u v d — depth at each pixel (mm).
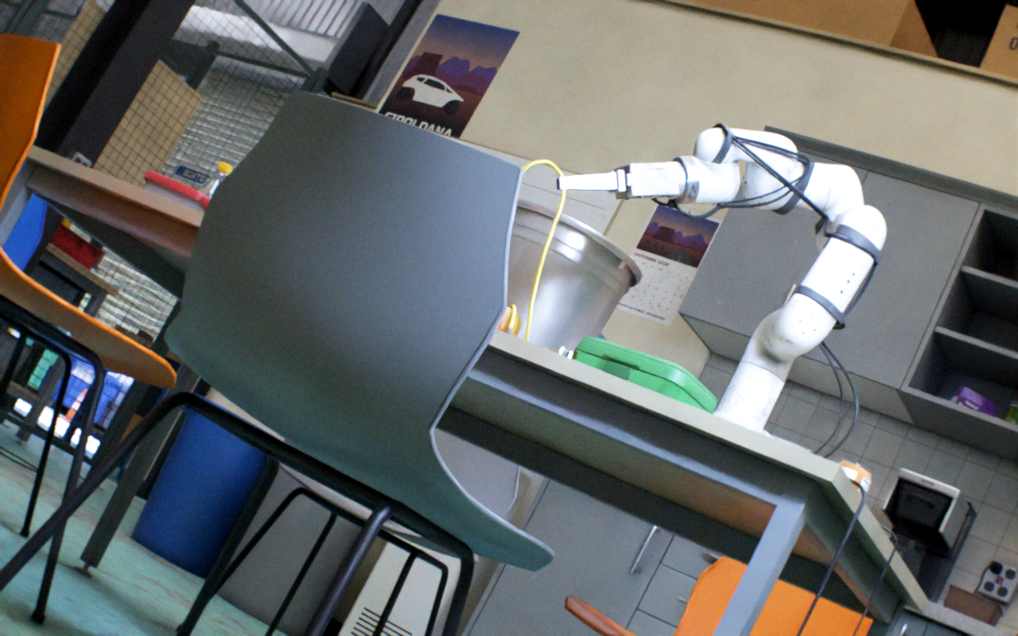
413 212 1573
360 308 1567
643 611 3980
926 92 4939
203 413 1722
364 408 1559
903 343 4240
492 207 1557
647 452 1977
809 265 4487
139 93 6553
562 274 2660
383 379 1550
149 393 11679
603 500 2758
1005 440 4105
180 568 4983
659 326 5023
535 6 5903
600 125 5497
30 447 6969
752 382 2295
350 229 1594
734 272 4594
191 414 5146
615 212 5293
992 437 4145
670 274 5090
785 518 1852
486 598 4207
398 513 1589
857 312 4349
